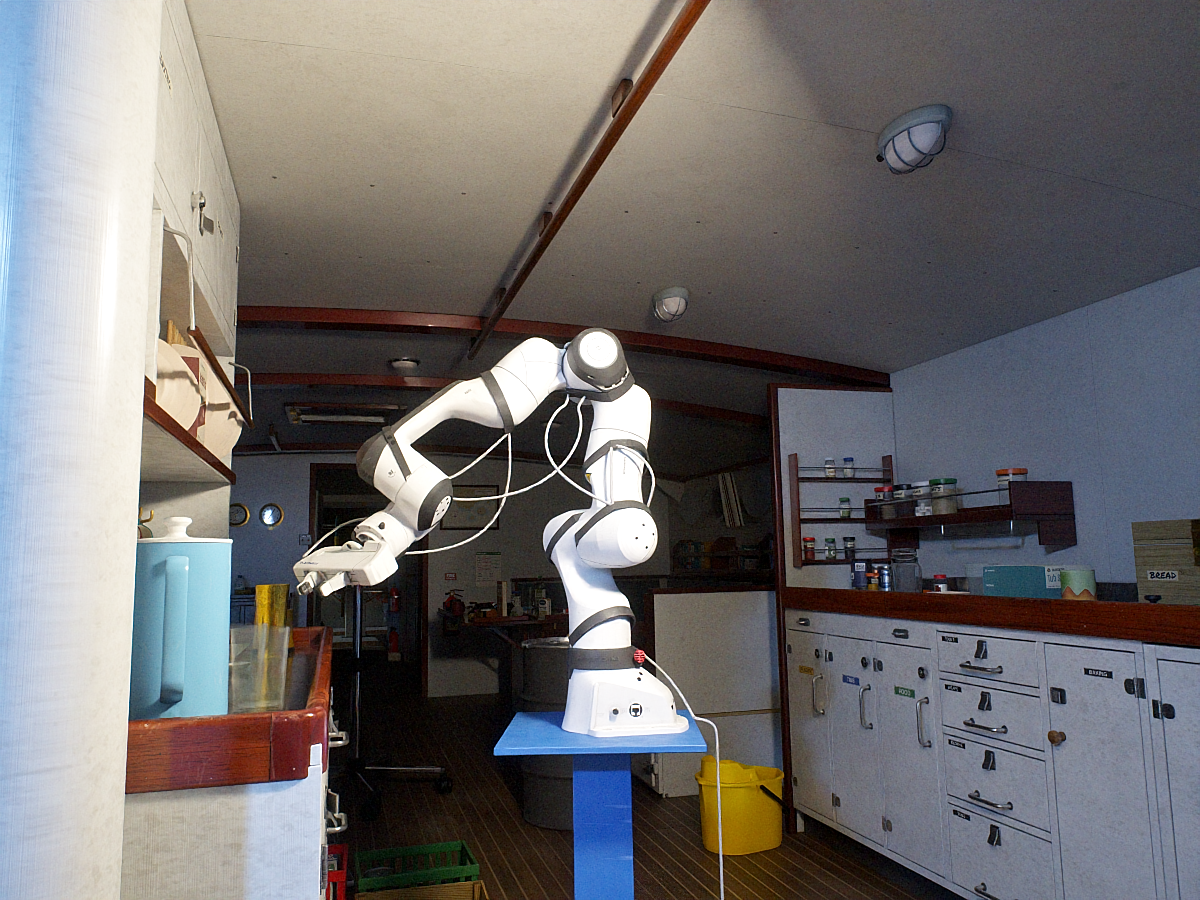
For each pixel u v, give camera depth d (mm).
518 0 1524
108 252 781
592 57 1699
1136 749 2033
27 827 691
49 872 699
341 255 2752
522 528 7715
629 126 1967
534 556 7714
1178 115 1832
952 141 1993
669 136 2011
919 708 2738
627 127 1971
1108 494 2819
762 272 2882
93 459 754
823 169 2154
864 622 3089
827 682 3314
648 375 4398
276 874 913
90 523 748
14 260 732
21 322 729
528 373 1633
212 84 1751
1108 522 2817
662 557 8041
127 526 789
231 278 2188
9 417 717
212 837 901
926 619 2733
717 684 4238
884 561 3813
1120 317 2788
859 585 3453
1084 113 1849
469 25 1592
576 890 1501
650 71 1608
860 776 3095
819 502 3761
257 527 7115
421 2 1523
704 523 7314
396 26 1589
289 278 2949
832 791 3267
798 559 3645
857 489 3820
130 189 808
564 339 3586
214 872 898
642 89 1663
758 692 4291
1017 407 3204
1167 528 2245
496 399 1609
